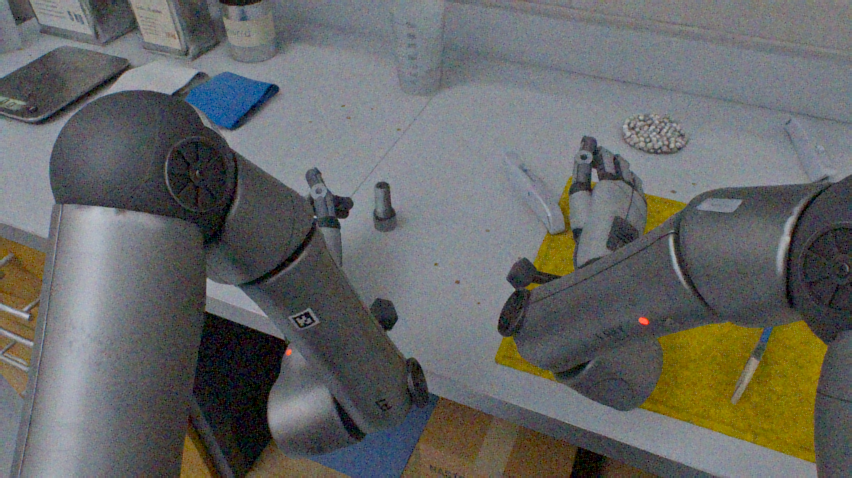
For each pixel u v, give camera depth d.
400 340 0.687
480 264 0.769
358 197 0.867
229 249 0.376
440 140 0.963
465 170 0.907
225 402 1.235
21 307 1.067
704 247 0.336
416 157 0.932
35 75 1.094
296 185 0.888
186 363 0.343
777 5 0.934
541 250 0.779
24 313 0.966
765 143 0.944
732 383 0.636
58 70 1.106
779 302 0.304
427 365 0.663
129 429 0.315
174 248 0.328
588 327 0.442
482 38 1.136
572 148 0.942
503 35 1.115
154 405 0.324
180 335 0.336
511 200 0.857
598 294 0.425
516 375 0.652
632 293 0.396
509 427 1.122
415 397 0.528
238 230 0.370
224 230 0.366
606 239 0.616
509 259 0.775
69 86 1.064
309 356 0.472
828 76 0.947
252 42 1.126
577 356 0.477
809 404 0.617
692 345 0.671
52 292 0.317
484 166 0.913
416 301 0.728
